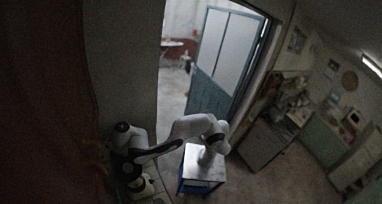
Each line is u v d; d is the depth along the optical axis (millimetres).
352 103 1546
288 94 2085
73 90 263
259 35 1040
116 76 542
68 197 113
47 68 136
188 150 1272
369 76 987
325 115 2166
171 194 1454
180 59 4396
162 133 2244
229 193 1563
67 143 179
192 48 4213
